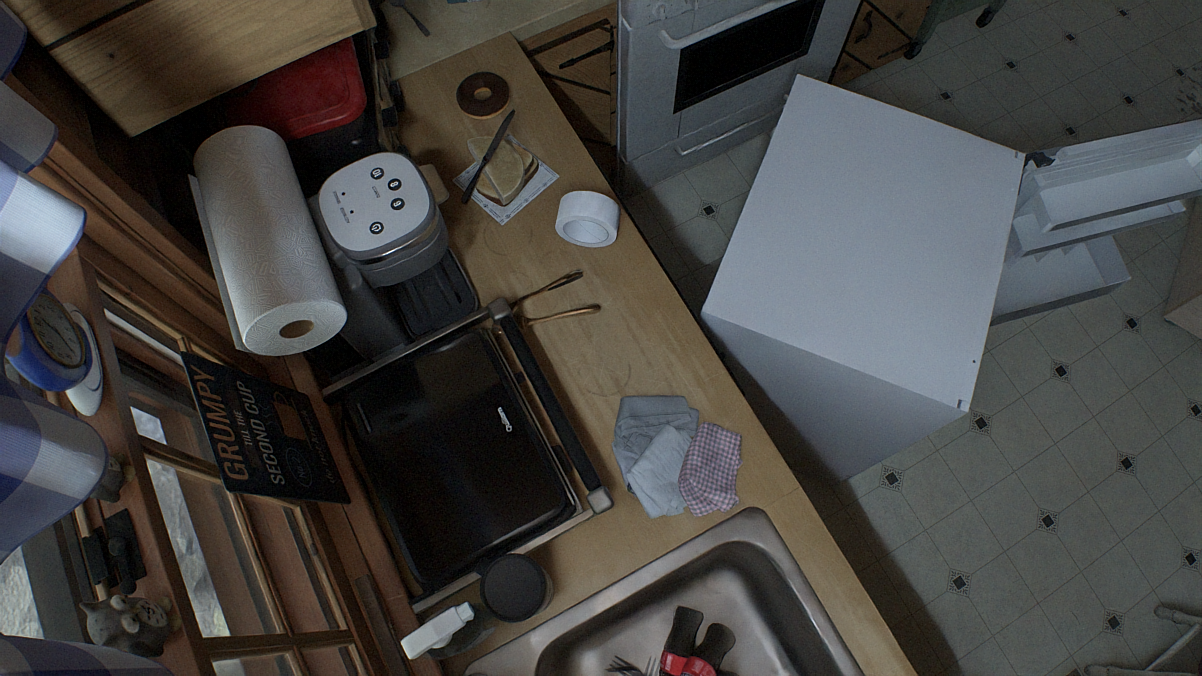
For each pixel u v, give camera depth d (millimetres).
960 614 1877
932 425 1347
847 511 1983
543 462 1007
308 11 853
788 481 1116
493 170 1257
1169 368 2110
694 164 2308
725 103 2070
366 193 939
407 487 996
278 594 778
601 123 1892
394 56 1430
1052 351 2138
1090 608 1869
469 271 1255
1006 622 1865
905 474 2016
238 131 884
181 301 884
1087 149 1428
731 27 1767
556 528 983
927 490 1999
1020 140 2414
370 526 1039
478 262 1261
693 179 2373
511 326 1085
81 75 760
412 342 1193
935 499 1989
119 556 565
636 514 1102
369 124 1146
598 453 1137
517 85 1397
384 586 1009
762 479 1118
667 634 1224
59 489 298
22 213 328
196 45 811
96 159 696
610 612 1078
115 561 568
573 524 983
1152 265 2237
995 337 2157
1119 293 2203
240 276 814
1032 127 2433
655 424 1124
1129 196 1533
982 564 1922
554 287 1227
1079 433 2045
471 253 1267
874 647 1027
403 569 1079
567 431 1026
